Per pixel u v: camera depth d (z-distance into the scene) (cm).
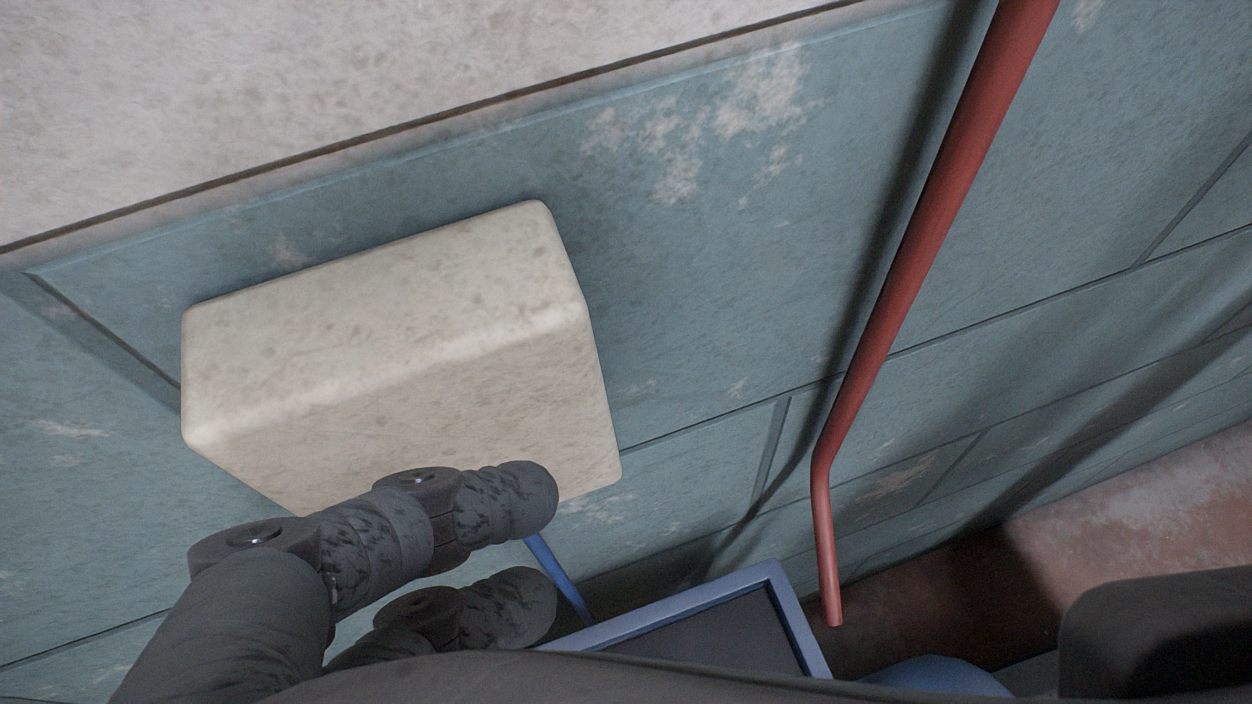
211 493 25.7
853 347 34.8
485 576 45.1
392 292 17.0
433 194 17.7
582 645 44.7
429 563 9.2
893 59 19.2
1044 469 88.1
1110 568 115.3
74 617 30.2
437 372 16.3
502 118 16.5
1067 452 83.6
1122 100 24.7
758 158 20.7
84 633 31.9
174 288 17.2
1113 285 40.5
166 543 27.6
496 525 9.7
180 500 25.3
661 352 28.5
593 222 20.6
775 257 25.5
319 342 16.4
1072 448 82.5
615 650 45.6
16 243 14.7
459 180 17.6
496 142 17.0
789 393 36.9
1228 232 40.0
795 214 23.7
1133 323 48.4
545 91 16.3
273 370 16.1
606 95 17.0
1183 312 50.6
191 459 23.5
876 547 92.5
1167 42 22.8
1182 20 22.1
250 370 16.1
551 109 16.8
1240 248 43.1
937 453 59.9
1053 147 25.8
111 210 14.9
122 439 21.3
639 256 22.7
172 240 16.1
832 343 33.5
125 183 14.5
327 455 17.7
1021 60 17.8
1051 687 86.0
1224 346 65.7
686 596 45.9
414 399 16.9
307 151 15.4
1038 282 36.1
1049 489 106.0
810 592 107.3
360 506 8.5
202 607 5.7
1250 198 36.8
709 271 24.8
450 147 16.7
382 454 18.6
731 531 57.5
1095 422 74.0
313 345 16.4
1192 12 21.9
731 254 24.4
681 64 17.0
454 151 16.8
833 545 44.9
